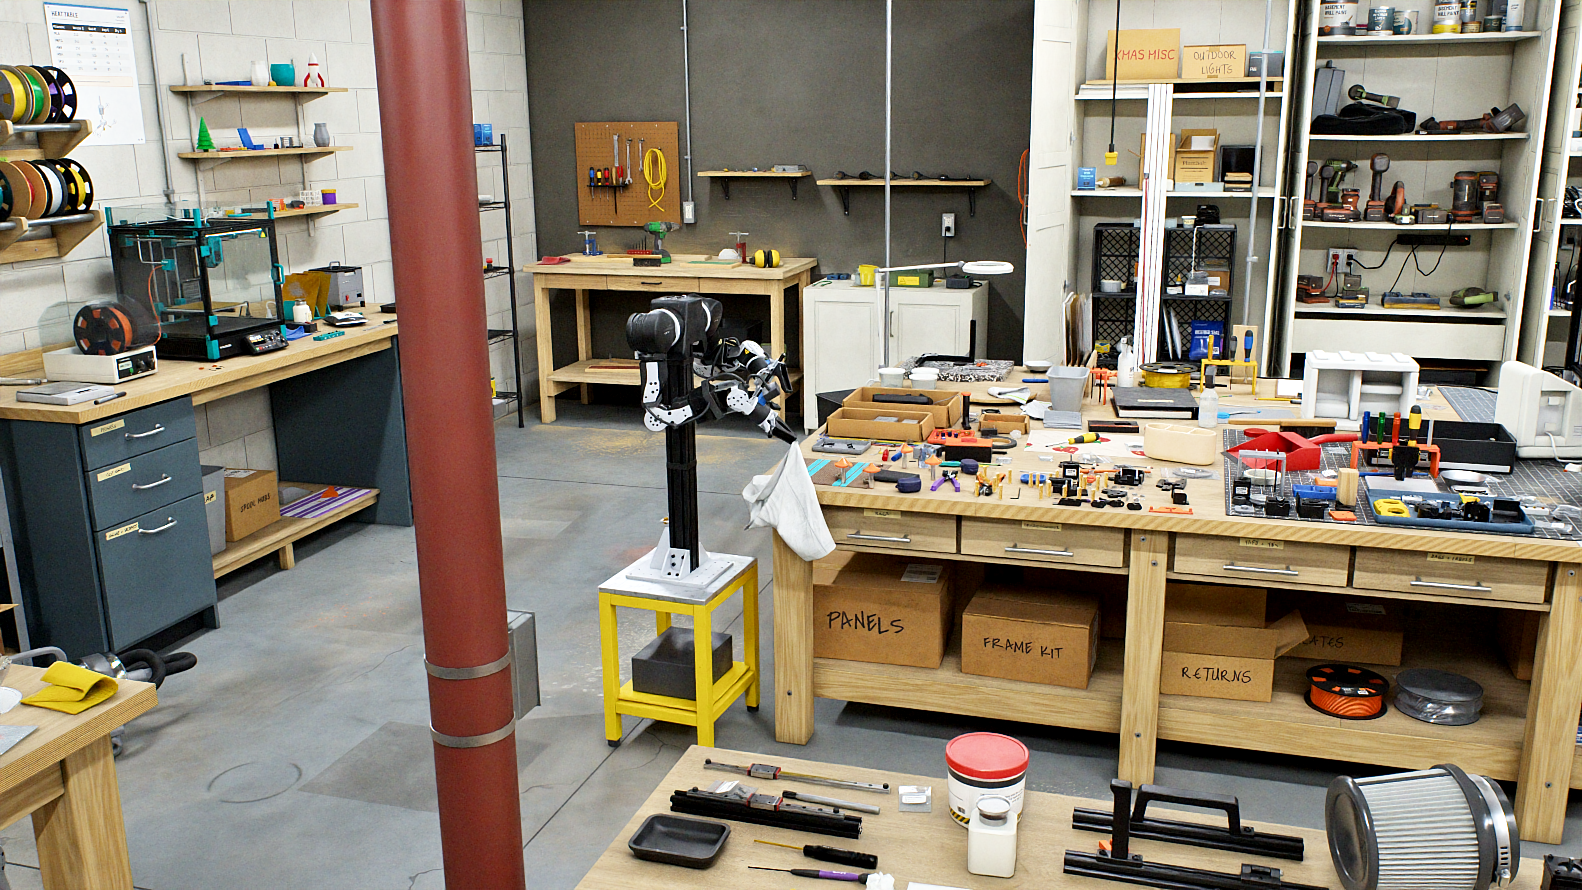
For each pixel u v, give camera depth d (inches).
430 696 57.30
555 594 192.55
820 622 147.13
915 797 65.76
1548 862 56.59
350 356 206.76
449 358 52.89
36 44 177.80
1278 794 134.61
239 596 193.21
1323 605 151.10
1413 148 254.27
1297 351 248.32
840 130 286.82
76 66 184.10
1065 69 243.25
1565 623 119.93
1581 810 130.92
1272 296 232.23
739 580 146.07
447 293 52.29
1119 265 275.52
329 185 238.92
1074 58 245.99
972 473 141.36
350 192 244.90
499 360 301.13
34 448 157.86
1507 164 244.56
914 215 286.53
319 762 143.55
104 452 159.36
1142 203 247.49
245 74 216.42
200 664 169.48
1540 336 217.42
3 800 74.79
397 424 220.51
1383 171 241.25
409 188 51.18
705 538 216.86
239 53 214.78
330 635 178.40
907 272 274.77
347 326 213.42
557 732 149.77
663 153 298.86
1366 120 237.24
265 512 204.51
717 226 300.29
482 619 55.93
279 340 192.30
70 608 162.34
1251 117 261.34
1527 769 124.49
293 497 218.50
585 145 303.91
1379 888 55.41
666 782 67.73
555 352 320.04
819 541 136.14
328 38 236.10
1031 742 146.19
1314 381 157.92
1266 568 125.32
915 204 285.90
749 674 151.55
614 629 143.28
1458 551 119.46
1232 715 134.72
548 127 306.58
